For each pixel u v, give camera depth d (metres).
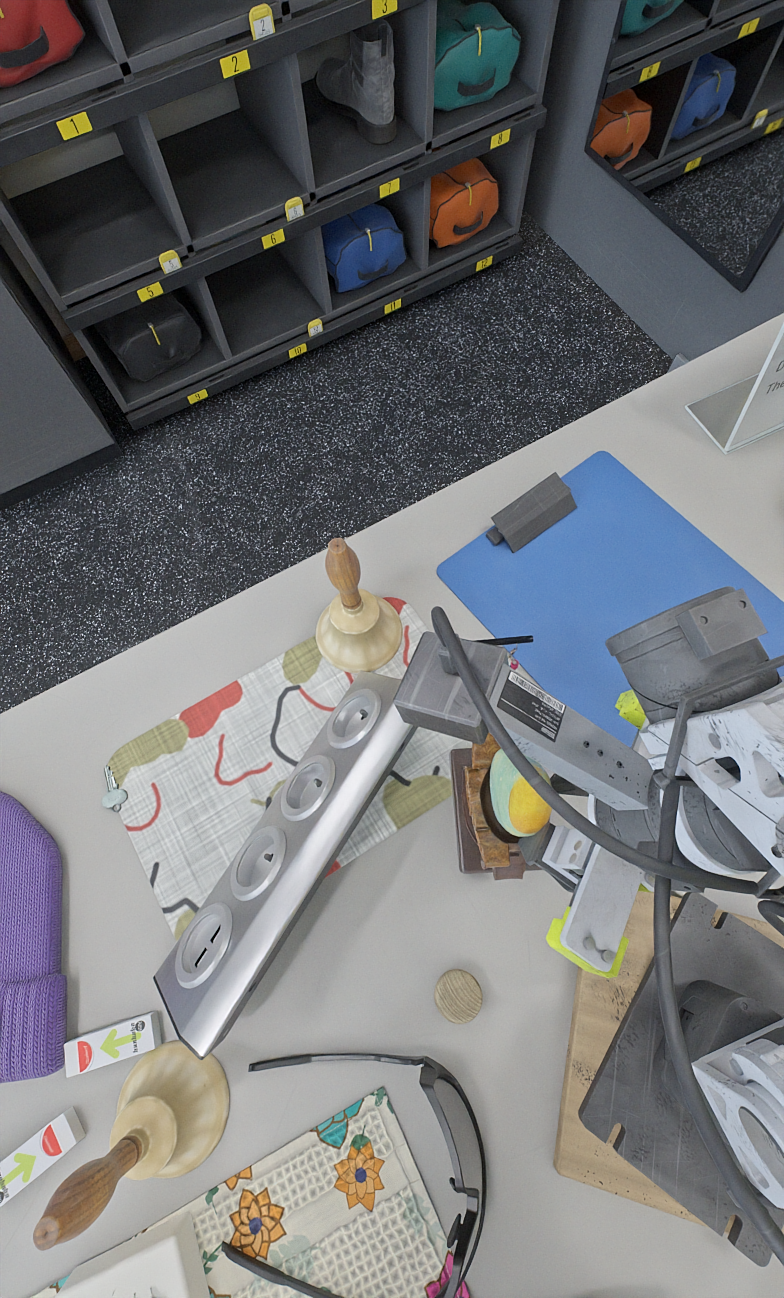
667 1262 0.390
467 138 1.331
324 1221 0.403
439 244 1.566
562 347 1.609
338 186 1.279
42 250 1.234
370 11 1.039
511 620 0.544
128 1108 0.386
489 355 1.612
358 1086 0.430
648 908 0.448
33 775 0.519
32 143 0.960
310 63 1.366
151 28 0.977
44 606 1.413
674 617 0.239
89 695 0.542
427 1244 0.397
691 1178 0.386
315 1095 0.429
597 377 1.568
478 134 1.334
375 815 0.491
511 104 1.325
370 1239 0.399
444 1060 0.433
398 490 1.478
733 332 1.319
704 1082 0.344
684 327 1.423
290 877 0.410
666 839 0.208
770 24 0.986
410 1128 0.420
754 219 1.152
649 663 0.248
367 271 1.516
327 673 0.536
